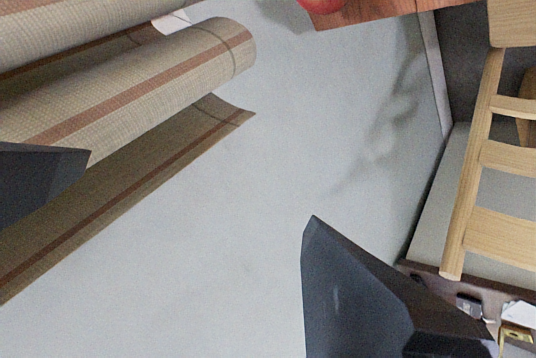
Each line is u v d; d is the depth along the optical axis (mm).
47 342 241
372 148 713
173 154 242
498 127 1210
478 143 466
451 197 983
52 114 133
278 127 450
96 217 196
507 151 452
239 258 397
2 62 125
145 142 244
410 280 82
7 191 70
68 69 210
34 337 234
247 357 413
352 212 643
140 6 161
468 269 772
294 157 482
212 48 193
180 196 328
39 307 236
